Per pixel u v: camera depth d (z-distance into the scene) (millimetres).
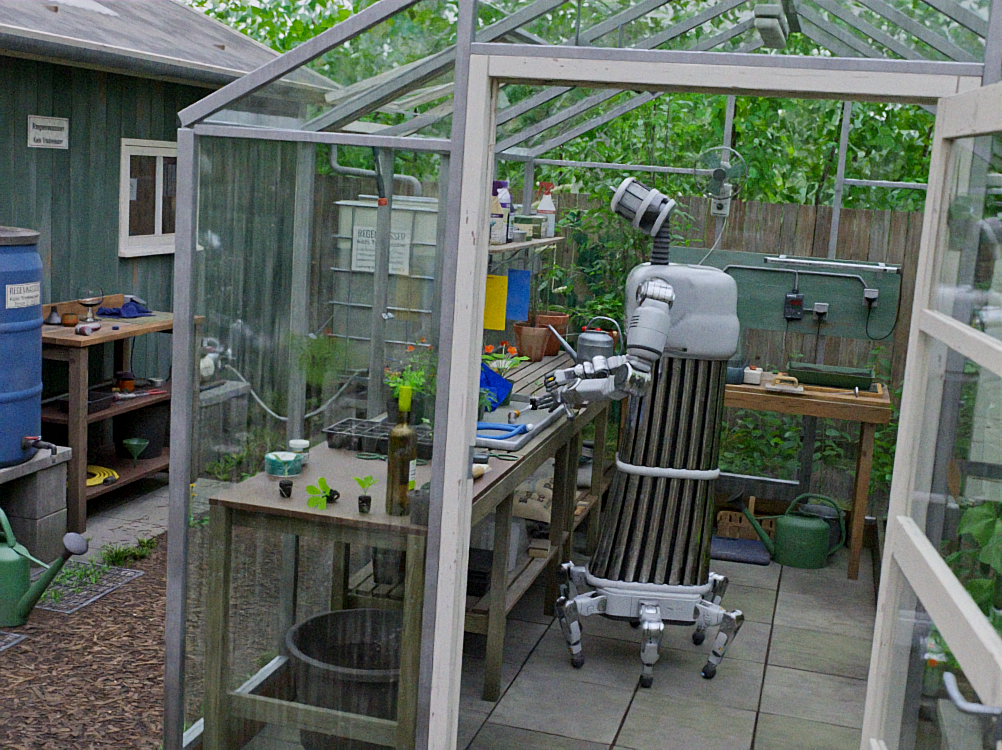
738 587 5223
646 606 4165
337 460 3637
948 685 1740
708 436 4161
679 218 7720
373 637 3817
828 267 5498
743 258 5876
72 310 5866
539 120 8568
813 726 3920
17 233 4558
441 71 3478
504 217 5208
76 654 4092
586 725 3821
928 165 8070
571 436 4555
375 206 6942
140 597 4648
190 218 2948
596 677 4189
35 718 3629
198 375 6198
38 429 4779
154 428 6023
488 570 4052
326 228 8355
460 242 2771
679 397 4158
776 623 4820
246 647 4247
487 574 4054
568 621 4165
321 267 8403
